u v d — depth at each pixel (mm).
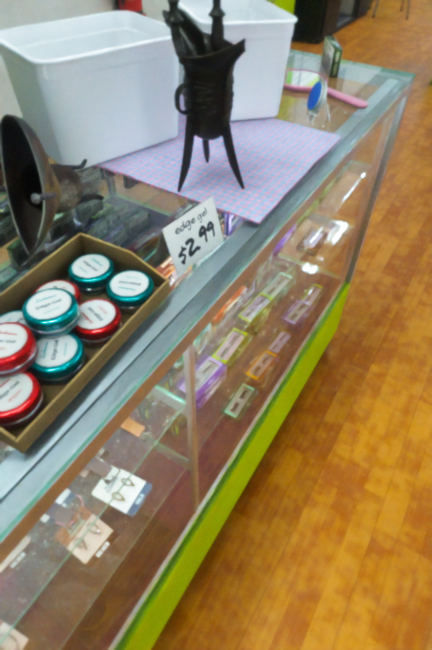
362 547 1221
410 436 1457
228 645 1065
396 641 1077
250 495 1313
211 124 585
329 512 1284
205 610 1112
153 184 661
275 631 1086
